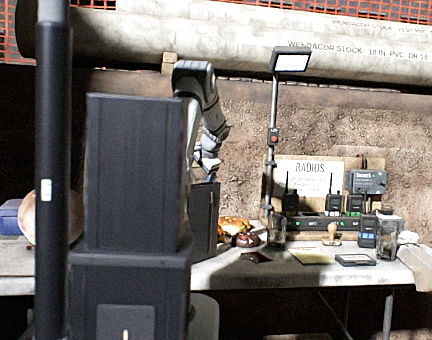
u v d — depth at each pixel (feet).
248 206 8.061
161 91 7.651
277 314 7.520
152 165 2.036
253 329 7.239
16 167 7.309
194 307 3.077
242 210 8.002
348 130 8.591
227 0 12.451
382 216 5.713
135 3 9.721
